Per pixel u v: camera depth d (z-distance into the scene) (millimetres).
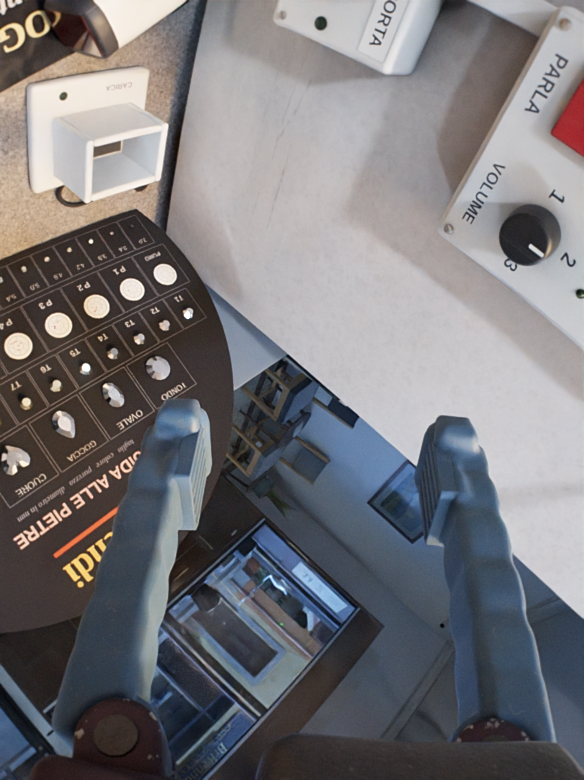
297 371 4281
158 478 155
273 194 329
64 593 284
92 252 368
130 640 105
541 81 161
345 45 209
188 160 364
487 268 225
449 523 155
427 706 4140
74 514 304
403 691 4454
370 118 254
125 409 345
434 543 164
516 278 216
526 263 193
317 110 272
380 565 4965
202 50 296
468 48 198
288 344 400
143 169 323
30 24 210
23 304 327
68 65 256
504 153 188
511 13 165
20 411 305
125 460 333
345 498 4765
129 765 77
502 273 219
